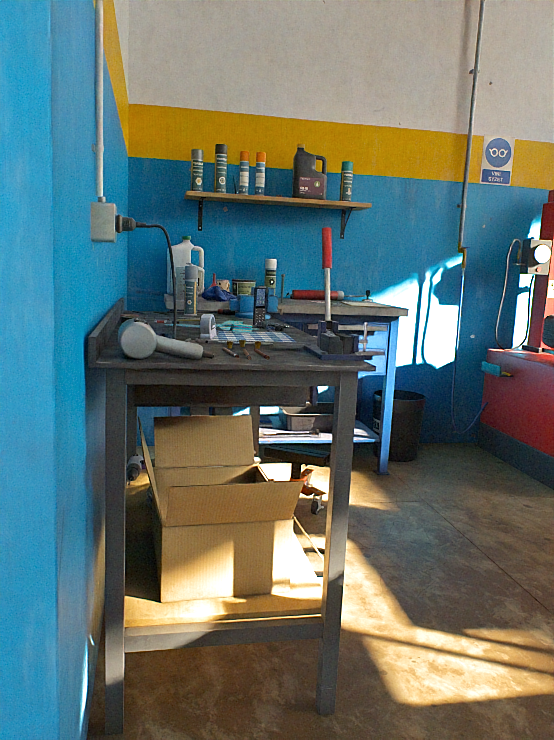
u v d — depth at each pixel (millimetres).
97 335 1259
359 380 3718
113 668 1391
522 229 3834
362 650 1776
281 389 1655
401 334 3803
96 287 1509
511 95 3675
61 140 902
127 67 3095
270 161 3480
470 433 4007
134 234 3411
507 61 3636
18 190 822
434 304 3809
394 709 1544
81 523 1240
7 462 879
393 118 3568
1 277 836
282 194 3524
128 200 3375
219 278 3538
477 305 3864
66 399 993
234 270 3546
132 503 2095
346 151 3550
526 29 3625
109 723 1412
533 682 1671
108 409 1290
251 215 3511
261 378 1346
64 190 939
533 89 3694
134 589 1551
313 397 1681
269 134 3454
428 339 3841
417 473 3356
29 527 901
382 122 3560
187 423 1935
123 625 1378
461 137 3662
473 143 3682
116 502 1327
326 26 3413
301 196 3362
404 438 3514
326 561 1465
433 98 3592
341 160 3553
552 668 1735
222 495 1407
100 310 1638
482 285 3847
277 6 3348
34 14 790
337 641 1486
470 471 3432
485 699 1595
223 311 2509
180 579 1495
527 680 1678
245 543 1520
